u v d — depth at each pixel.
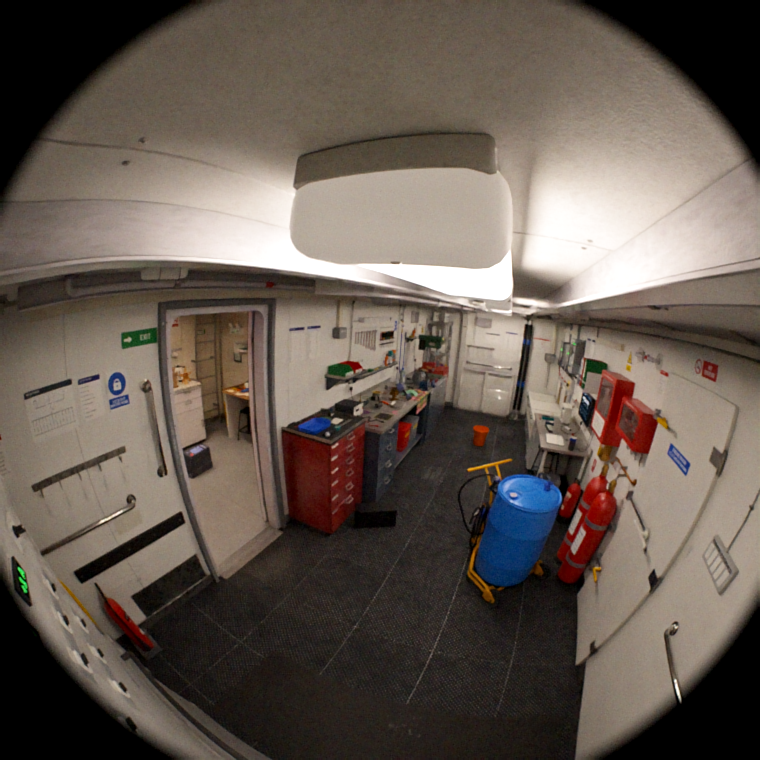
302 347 2.685
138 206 0.220
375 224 0.194
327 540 2.612
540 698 0.888
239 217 0.381
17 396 0.493
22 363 0.517
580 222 0.282
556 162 0.165
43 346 0.644
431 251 0.198
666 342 1.438
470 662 1.360
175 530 1.539
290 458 2.599
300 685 1.102
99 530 0.953
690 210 0.109
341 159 0.190
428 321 6.215
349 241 0.210
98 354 1.002
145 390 1.323
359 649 1.490
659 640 0.503
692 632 0.330
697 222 0.105
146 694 0.239
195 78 0.065
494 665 1.299
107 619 0.754
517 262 0.639
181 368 3.882
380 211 0.189
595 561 1.839
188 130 0.121
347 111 0.140
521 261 0.617
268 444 2.432
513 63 0.068
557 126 0.115
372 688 1.162
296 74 0.091
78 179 0.098
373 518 2.825
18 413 0.498
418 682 1.219
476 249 0.184
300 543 2.518
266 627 1.539
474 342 6.398
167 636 1.098
